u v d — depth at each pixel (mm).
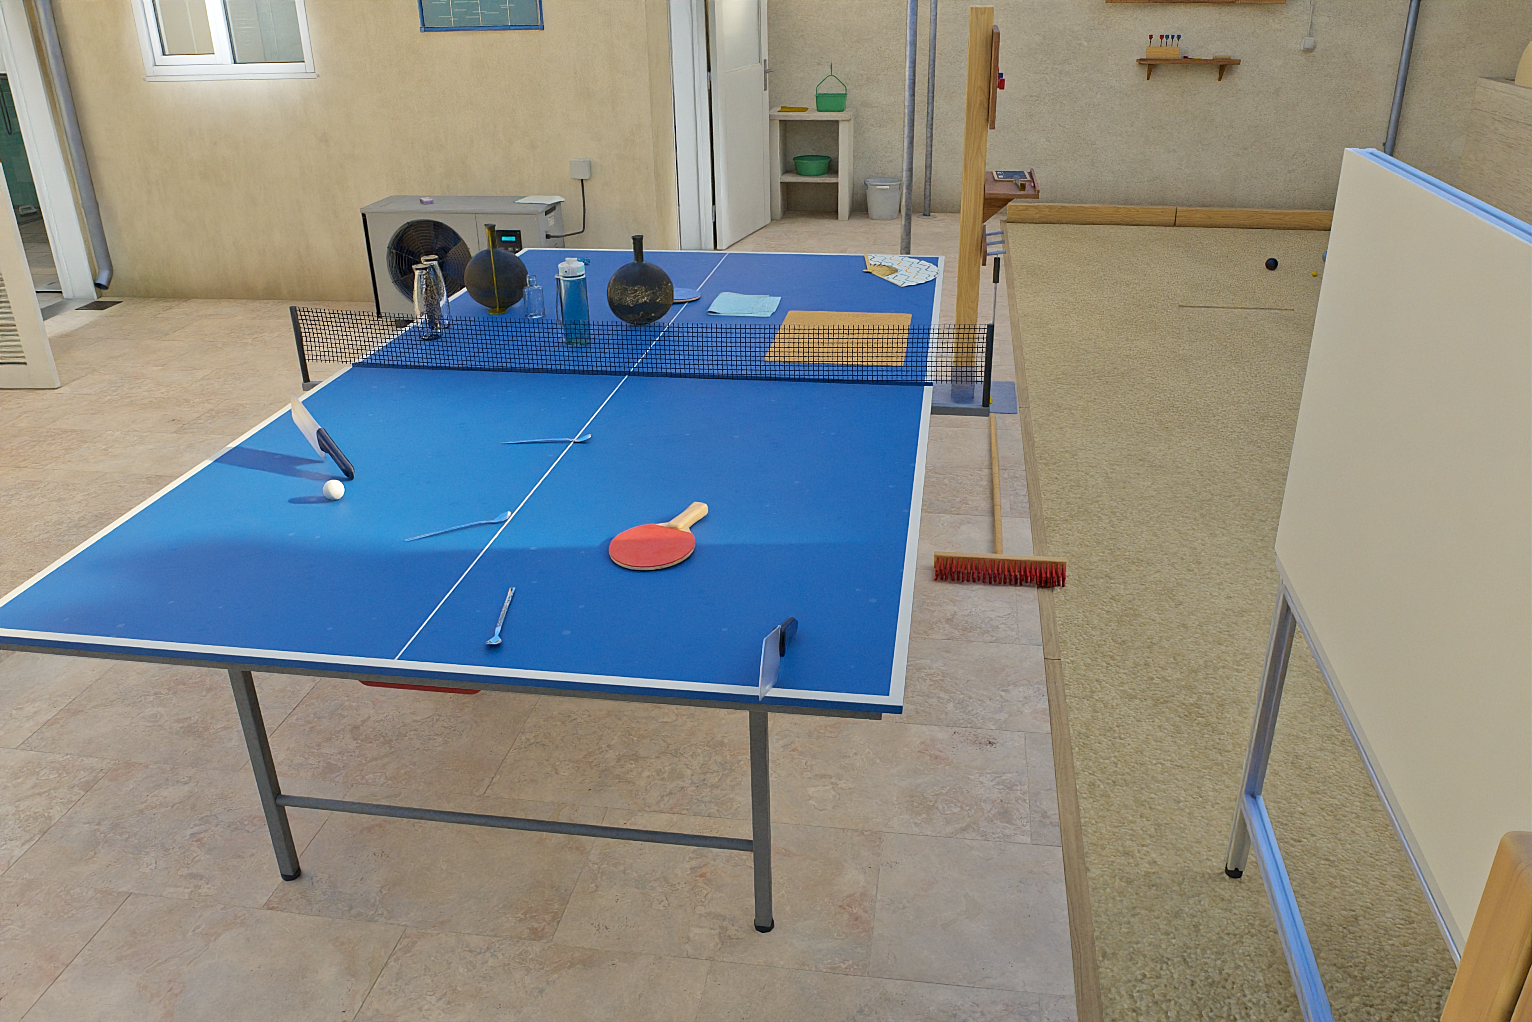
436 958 2220
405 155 6203
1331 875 2382
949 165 8464
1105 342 5695
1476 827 1252
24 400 5178
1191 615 3338
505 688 1771
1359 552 1670
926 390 2828
